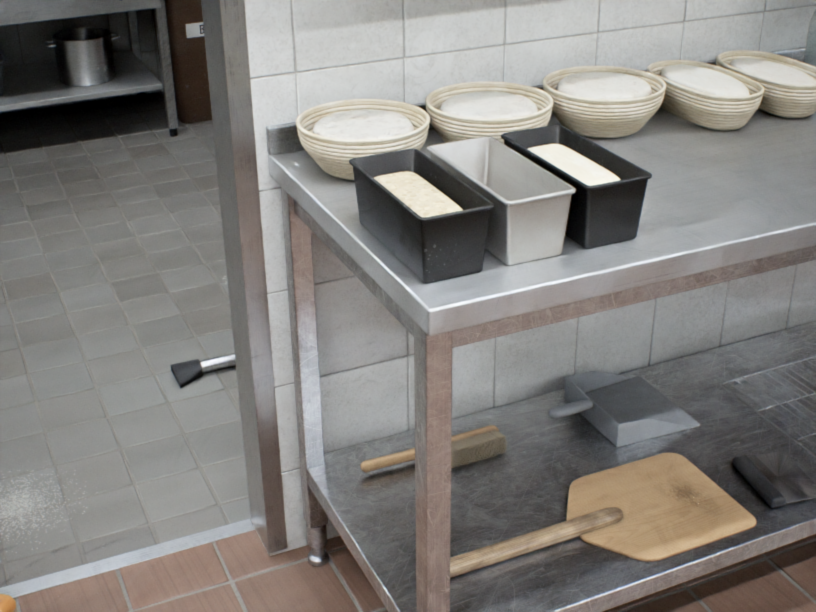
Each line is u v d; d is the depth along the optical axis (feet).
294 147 6.314
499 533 6.511
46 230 12.637
